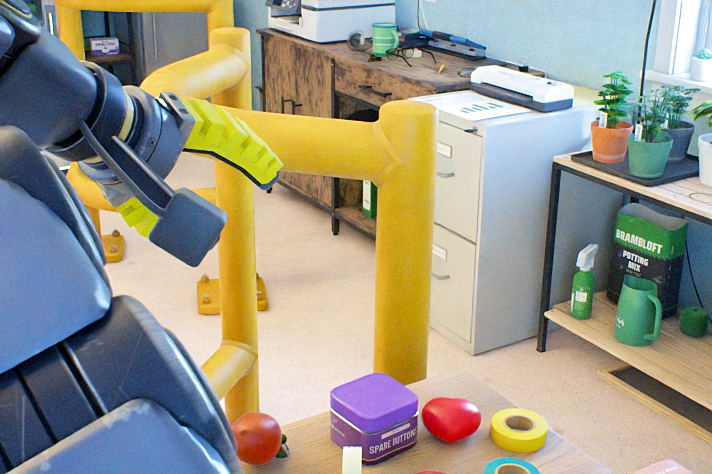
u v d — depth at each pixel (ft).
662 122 7.732
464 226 8.847
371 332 9.600
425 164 4.000
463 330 9.178
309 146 4.088
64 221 0.625
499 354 9.185
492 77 9.297
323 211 13.023
